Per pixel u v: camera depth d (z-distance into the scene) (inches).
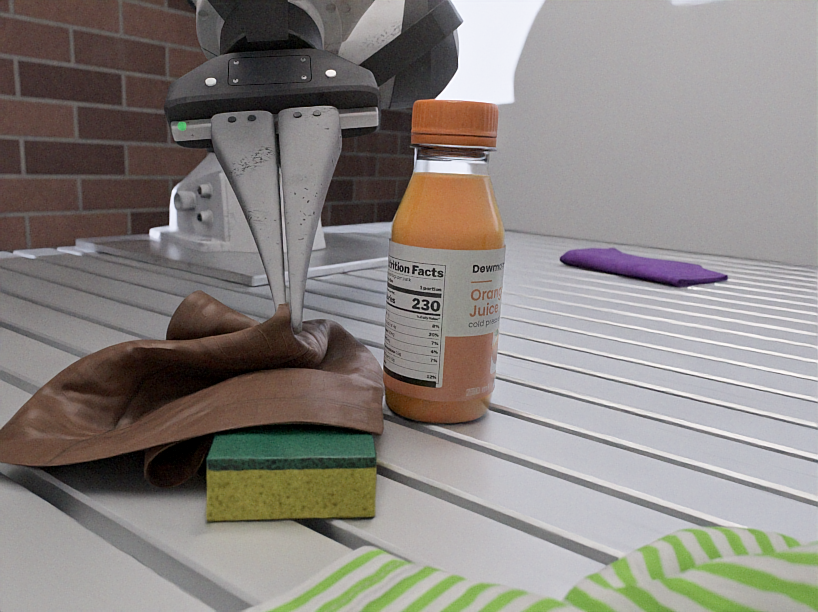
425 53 20.29
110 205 61.57
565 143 45.71
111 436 11.04
